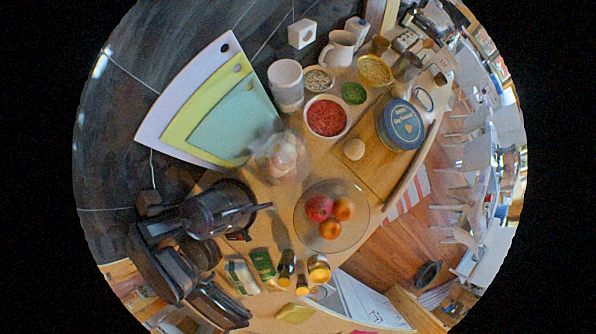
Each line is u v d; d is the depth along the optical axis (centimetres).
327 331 42.7
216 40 18.5
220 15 14.9
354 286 99.7
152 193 28.9
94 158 7.4
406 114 44.3
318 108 48.5
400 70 49.2
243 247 48.8
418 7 66.3
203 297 35.6
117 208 17.2
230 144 39.4
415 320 51.1
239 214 39.9
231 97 29.4
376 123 50.1
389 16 46.9
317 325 43.6
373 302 84.2
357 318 50.9
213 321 33.5
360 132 51.2
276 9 21.3
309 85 50.6
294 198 50.9
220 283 46.6
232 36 20.0
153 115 18.2
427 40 35.0
